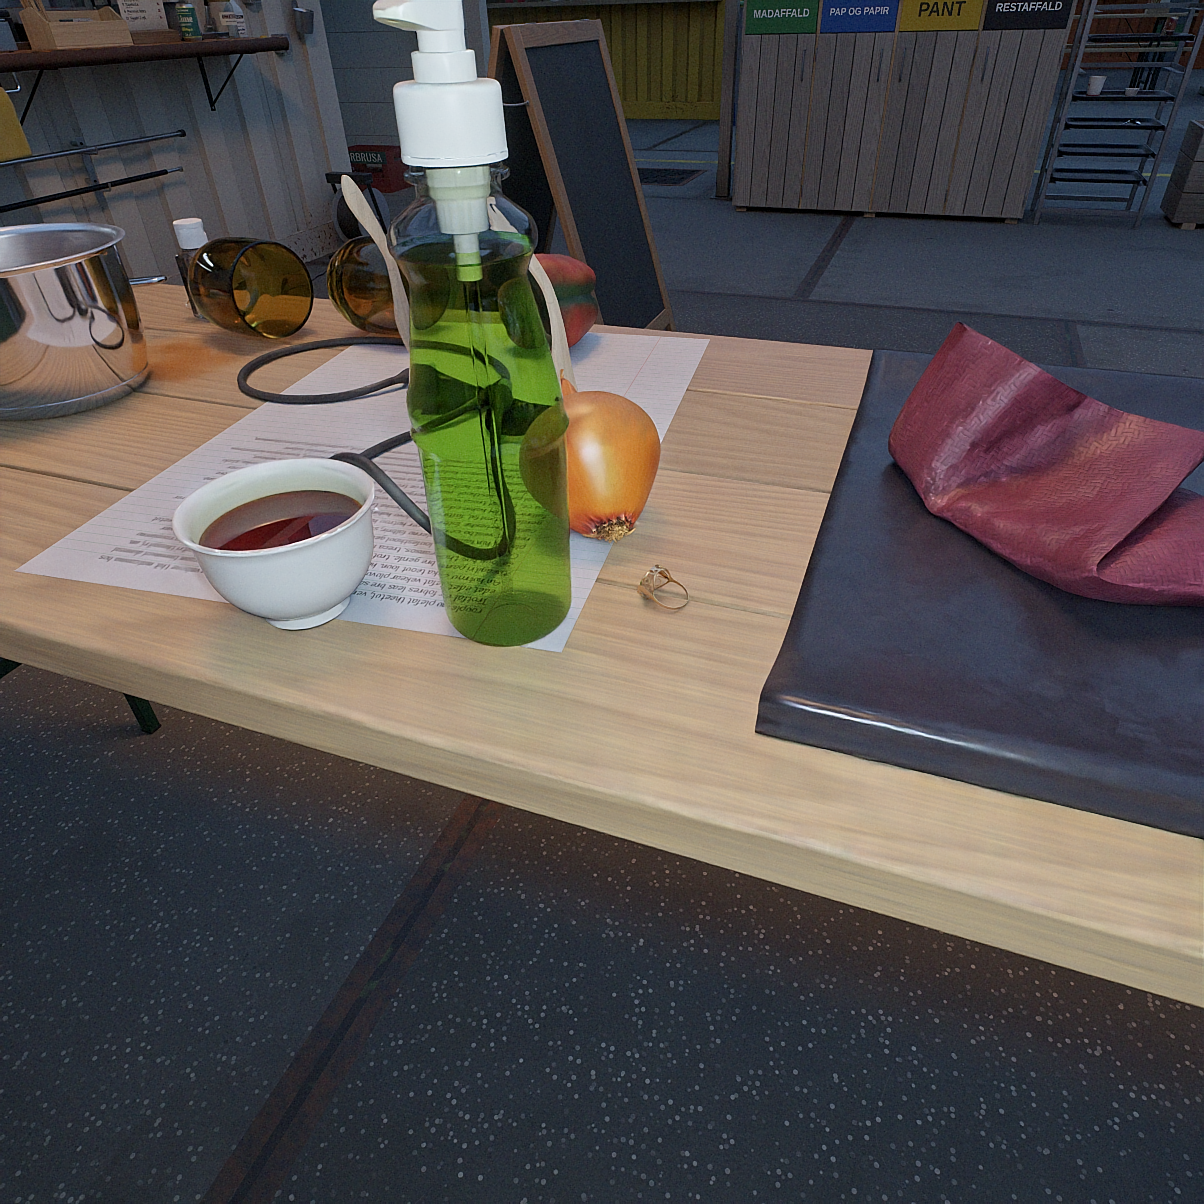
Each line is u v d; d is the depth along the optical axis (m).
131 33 2.861
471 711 0.327
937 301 3.286
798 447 0.513
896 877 0.266
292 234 3.945
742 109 4.469
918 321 3.090
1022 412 0.418
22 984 1.047
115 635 0.374
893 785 0.291
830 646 0.351
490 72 1.996
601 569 0.407
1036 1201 0.831
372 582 0.402
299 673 0.349
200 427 0.561
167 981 1.045
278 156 3.795
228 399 0.601
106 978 1.050
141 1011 1.014
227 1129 0.904
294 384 0.621
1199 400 0.530
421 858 1.187
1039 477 0.422
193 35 2.995
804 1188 0.846
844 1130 0.888
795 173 4.555
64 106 2.852
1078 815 0.278
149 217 3.238
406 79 5.439
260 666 0.353
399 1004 1.013
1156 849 0.267
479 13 5.057
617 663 0.349
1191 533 0.358
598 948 1.067
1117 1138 0.875
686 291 3.490
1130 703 0.319
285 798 1.285
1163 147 3.962
